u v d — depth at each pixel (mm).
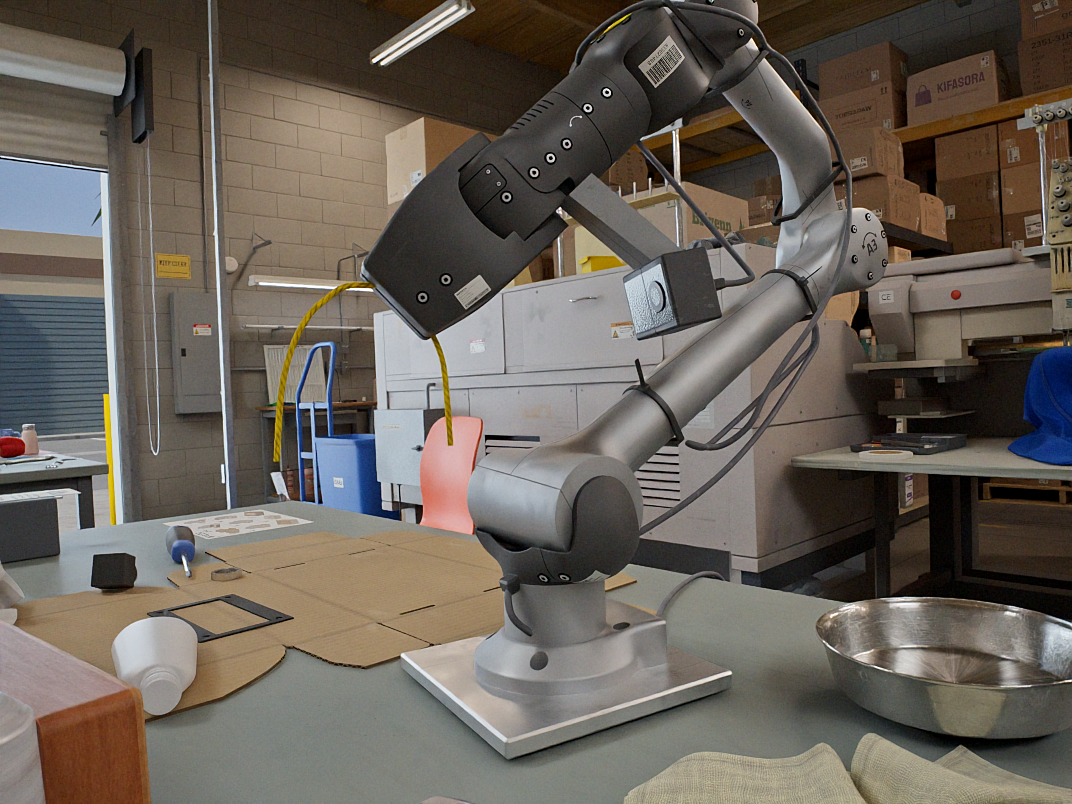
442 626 602
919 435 2215
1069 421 1830
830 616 469
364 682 498
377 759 391
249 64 5983
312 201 6350
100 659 548
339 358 6502
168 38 5554
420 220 453
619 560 431
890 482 2576
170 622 549
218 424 5786
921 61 6727
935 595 2544
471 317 2809
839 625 471
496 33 7252
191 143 5668
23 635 387
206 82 5747
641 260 488
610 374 2325
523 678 435
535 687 432
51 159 4970
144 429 5417
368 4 6659
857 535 2401
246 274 5953
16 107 4842
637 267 500
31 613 675
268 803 350
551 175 472
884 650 480
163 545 996
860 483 2412
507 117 7861
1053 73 5069
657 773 365
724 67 559
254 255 5999
